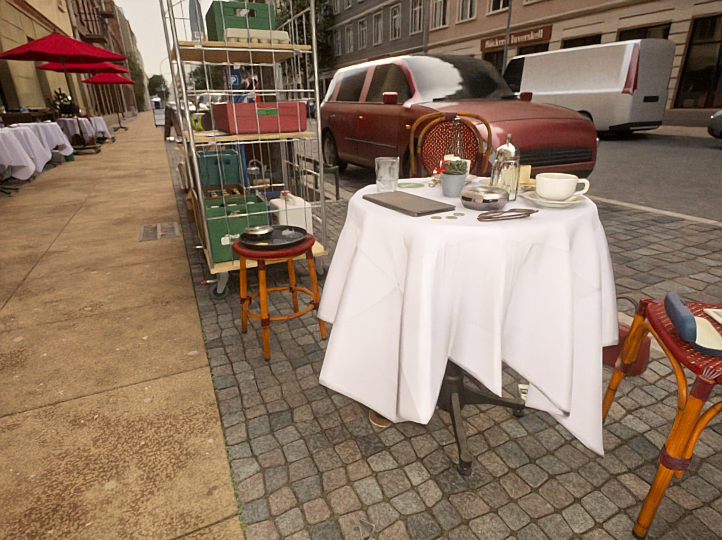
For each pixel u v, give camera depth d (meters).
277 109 1.999
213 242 2.144
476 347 0.926
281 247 1.596
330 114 5.896
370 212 0.964
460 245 0.861
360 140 5.118
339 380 1.088
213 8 2.032
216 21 2.052
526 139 3.519
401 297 1.009
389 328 1.051
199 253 2.752
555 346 0.903
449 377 1.299
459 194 1.005
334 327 1.039
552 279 0.881
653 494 0.937
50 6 14.568
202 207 1.996
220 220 2.123
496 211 0.899
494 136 3.433
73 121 10.117
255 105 1.953
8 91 9.119
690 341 0.896
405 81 4.340
